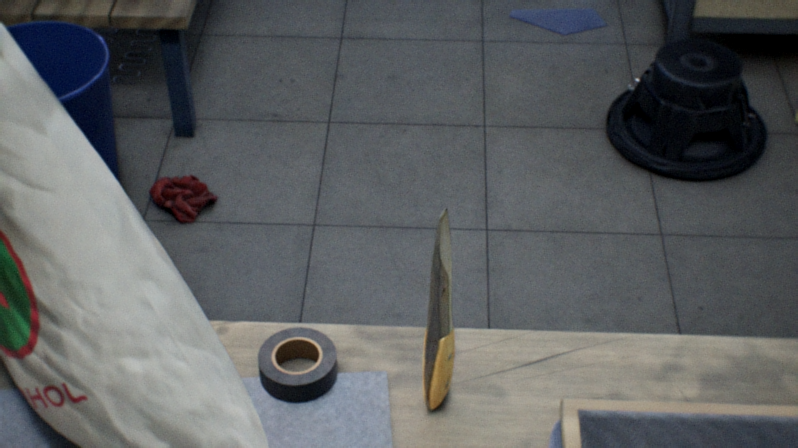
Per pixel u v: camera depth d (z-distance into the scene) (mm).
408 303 2114
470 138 2479
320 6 2879
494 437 812
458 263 2192
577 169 2399
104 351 700
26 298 704
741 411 755
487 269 2179
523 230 2260
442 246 733
